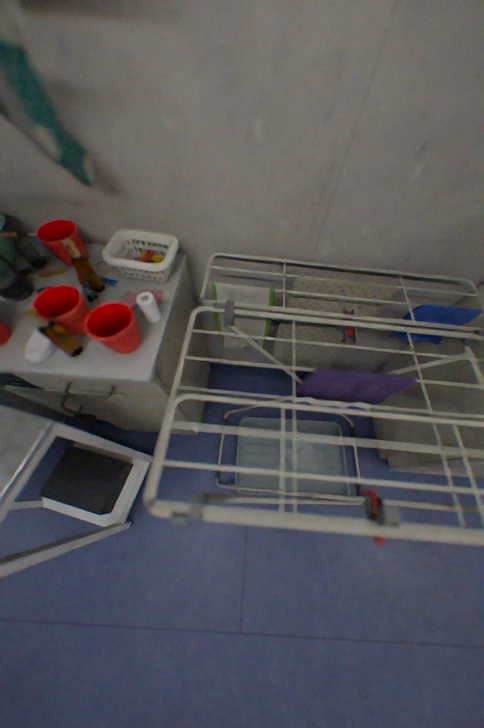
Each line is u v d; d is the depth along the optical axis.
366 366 1.448
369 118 0.497
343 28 0.403
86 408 0.931
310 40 0.416
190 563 1.101
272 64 0.442
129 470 1.115
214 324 1.168
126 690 0.911
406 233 0.707
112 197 0.670
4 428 0.528
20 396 1.102
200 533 1.156
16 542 1.099
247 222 0.708
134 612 1.013
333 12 0.390
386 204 0.641
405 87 0.456
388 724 0.911
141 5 0.396
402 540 1.193
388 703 0.936
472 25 0.393
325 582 1.098
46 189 0.662
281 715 0.905
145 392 0.716
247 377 1.566
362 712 0.921
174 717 0.888
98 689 0.909
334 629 1.026
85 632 0.977
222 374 1.565
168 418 0.499
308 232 0.724
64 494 0.987
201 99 0.488
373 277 0.857
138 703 0.898
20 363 0.578
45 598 1.017
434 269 0.811
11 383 0.949
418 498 1.287
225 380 1.547
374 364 1.420
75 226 0.684
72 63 0.456
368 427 1.456
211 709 0.902
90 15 0.408
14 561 0.539
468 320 0.755
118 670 0.934
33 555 0.590
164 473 1.270
